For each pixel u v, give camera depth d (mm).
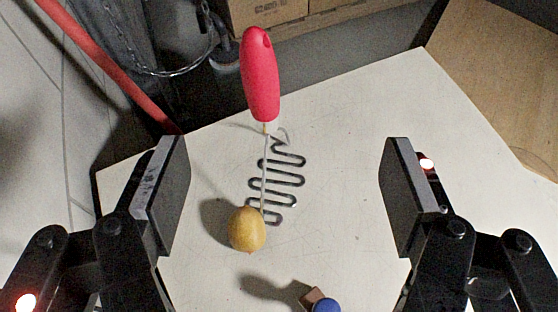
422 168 105
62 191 386
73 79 561
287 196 442
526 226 403
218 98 1507
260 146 485
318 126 498
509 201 423
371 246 406
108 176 469
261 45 232
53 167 384
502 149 465
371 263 395
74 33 406
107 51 819
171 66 1628
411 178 95
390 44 1644
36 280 64
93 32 754
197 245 415
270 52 242
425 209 86
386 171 115
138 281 62
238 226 379
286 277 392
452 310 57
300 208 435
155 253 91
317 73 1557
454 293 60
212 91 1529
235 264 402
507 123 1240
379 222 421
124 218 81
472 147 469
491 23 1556
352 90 530
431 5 1811
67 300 80
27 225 283
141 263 71
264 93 269
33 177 327
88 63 686
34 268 66
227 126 504
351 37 1676
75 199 414
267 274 394
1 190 260
